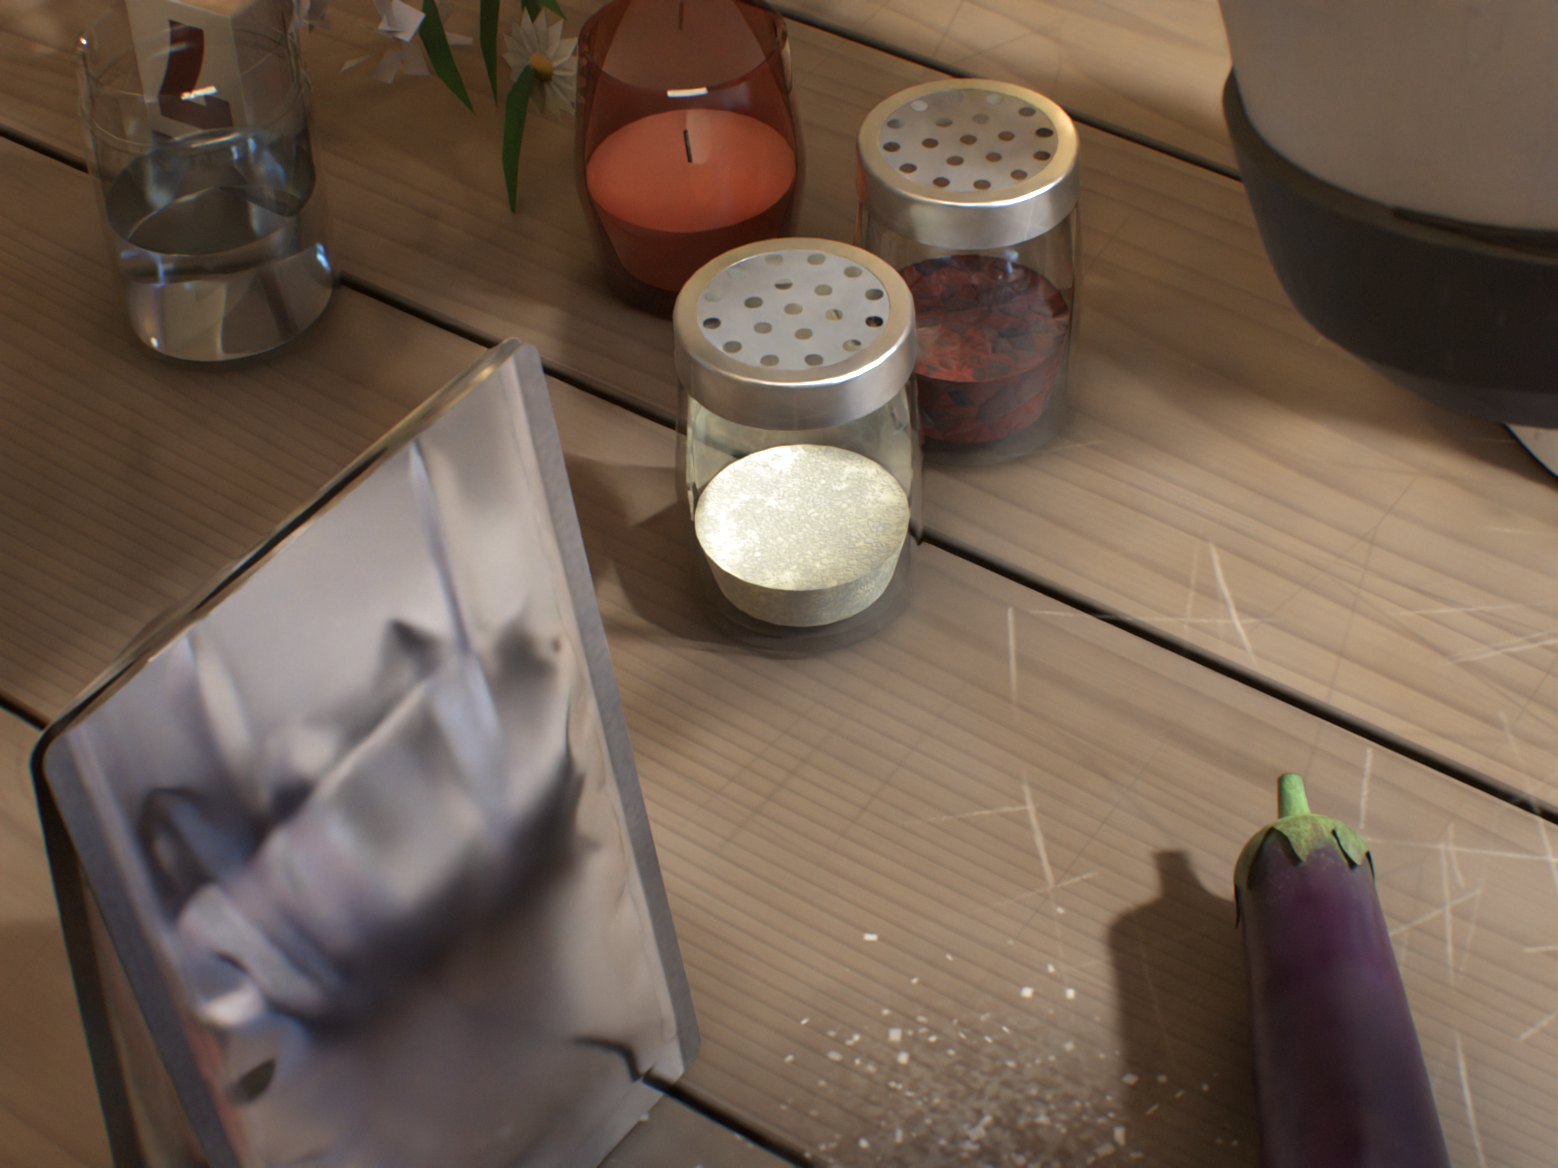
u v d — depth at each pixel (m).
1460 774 0.730
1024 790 0.730
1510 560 0.783
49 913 0.710
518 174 0.925
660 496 0.813
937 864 0.714
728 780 0.736
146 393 0.854
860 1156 0.652
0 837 0.728
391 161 0.933
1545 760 0.729
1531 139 0.358
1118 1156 0.649
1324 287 0.400
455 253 0.896
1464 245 0.373
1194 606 0.774
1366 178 0.382
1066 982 0.686
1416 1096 0.613
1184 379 0.841
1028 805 0.726
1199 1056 0.668
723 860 0.717
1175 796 0.727
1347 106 0.376
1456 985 0.679
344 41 0.986
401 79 0.967
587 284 0.882
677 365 0.730
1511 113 0.358
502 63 0.971
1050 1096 0.662
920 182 0.762
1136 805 0.725
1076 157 0.768
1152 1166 0.647
